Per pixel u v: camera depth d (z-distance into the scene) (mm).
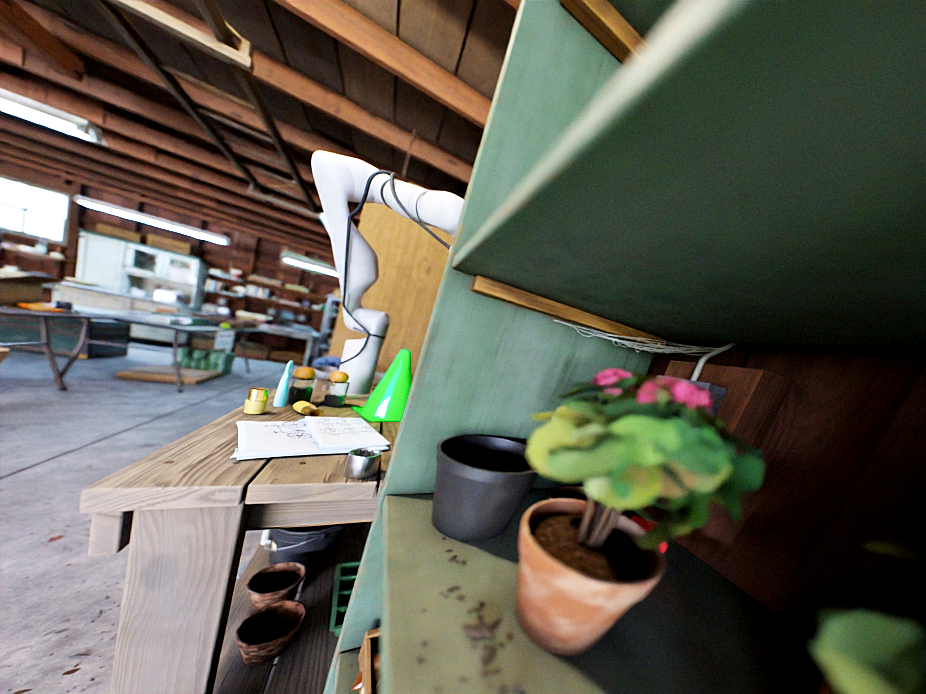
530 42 291
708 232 147
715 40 68
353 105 1684
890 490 258
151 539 339
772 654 247
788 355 423
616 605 184
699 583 321
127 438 1649
